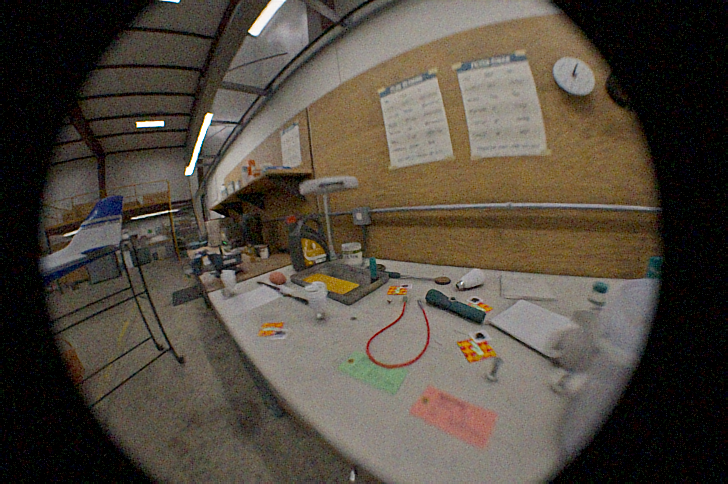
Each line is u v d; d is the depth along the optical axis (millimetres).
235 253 1016
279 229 1612
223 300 651
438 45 522
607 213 309
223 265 958
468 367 267
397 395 246
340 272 858
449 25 467
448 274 679
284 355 364
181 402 846
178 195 8696
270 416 890
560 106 335
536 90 371
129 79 2692
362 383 281
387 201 887
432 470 121
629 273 259
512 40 342
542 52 294
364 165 921
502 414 161
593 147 298
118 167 5711
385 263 912
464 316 403
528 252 534
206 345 1572
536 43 291
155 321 1922
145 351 1286
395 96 720
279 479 495
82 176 4087
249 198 1607
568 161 375
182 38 2596
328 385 282
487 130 535
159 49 2472
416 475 119
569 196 400
